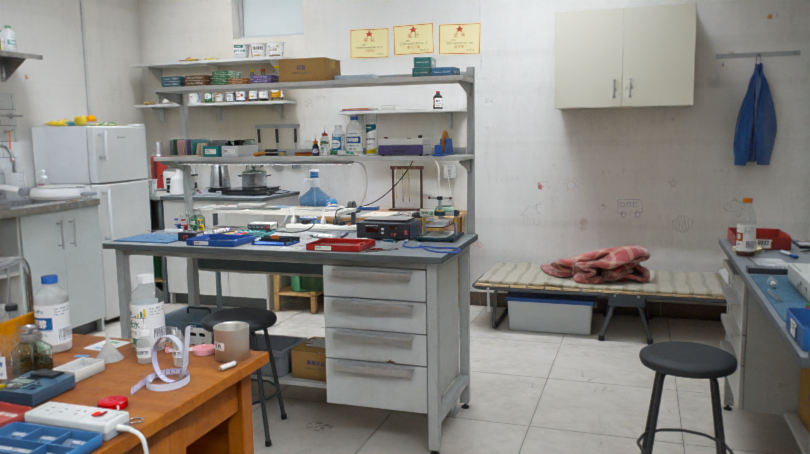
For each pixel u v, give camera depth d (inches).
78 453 41.47
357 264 106.22
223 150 125.72
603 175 182.75
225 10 211.16
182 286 202.44
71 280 166.45
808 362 55.79
